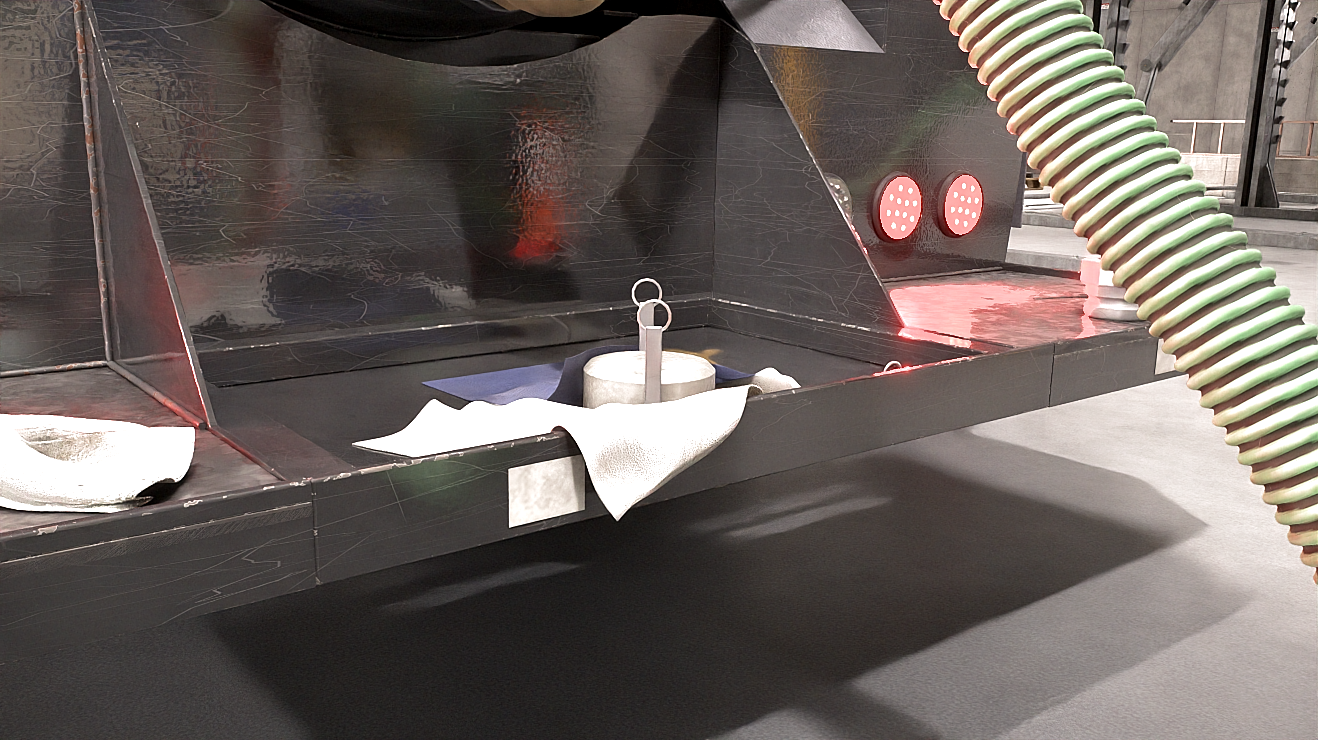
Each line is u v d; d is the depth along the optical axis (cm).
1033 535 193.7
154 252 105.2
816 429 113.5
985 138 213.0
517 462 91.4
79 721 129.1
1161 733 130.8
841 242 162.4
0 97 112.6
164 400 106.5
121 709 131.8
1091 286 167.1
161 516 74.4
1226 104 1589.9
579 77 162.5
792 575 174.3
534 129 159.4
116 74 125.0
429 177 150.6
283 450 92.4
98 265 120.4
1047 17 82.6
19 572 69.7
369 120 144.0
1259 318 75.1
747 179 176.2
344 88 141.2
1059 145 82.2
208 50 130.5
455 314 156.7
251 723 129.1
